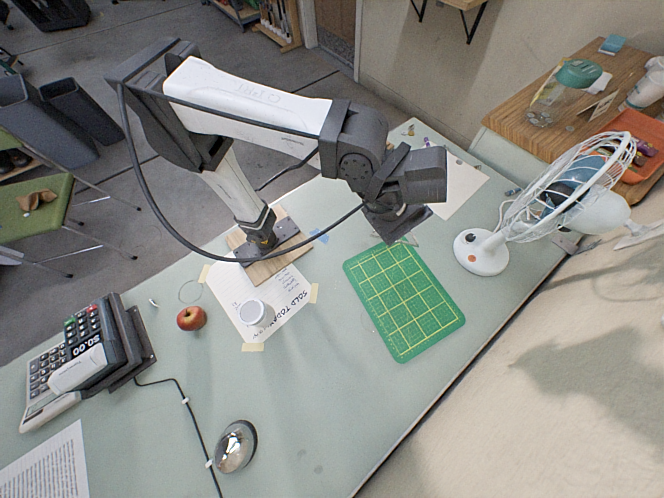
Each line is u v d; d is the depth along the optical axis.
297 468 0.441
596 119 0.721
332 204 0.720
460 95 1.592
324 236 0.668
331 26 2.322
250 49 2.653
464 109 1.626
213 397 0.496
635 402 0.229
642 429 0.208
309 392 0.496
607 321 0.341
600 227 0.357
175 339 0.551
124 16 3.105
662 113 0.695
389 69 1.930
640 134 0.682
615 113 0.731
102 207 1.673
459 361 0.516
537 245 0.640
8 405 0.500
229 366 0.522
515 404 0.337
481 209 0.698
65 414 0.490
